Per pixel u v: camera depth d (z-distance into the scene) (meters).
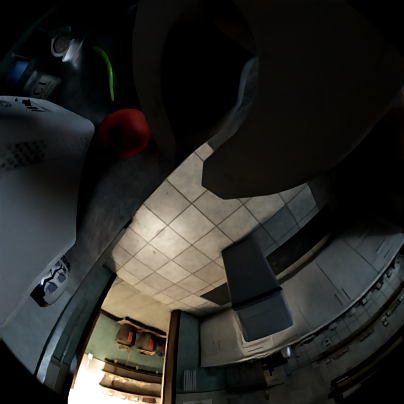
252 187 0.050
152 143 0.180
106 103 0.153
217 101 0.066
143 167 0.191
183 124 0.055
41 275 0.104
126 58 0.127
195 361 1.105
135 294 1.625
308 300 1.041
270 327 0.600
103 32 0.092
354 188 1.161
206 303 1.700
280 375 0.582
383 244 0.663
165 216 1.193
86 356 0.843
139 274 1.457
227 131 0.223
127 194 0.204
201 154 1.027
